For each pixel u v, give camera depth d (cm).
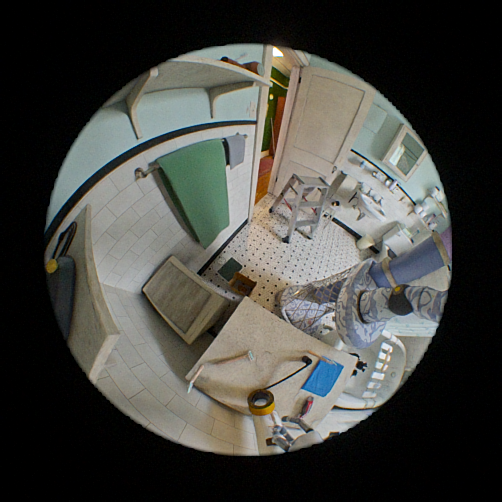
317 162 115.0
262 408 15.6
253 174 98.9
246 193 114.8
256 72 13.5
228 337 34.0
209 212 64.7
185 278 59.4
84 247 8.8
